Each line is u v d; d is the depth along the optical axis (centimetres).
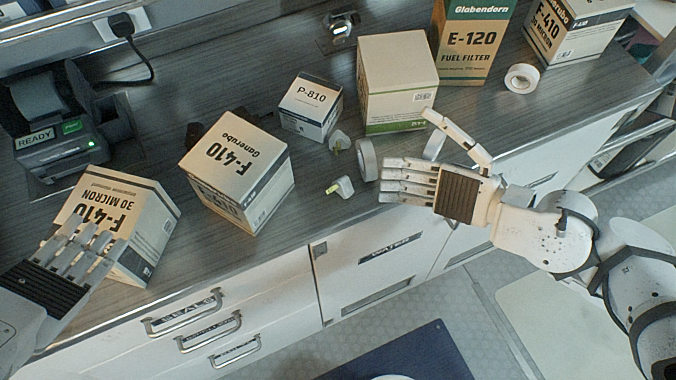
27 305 39.6
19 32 56.7
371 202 77.9
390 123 81.3
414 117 80.7
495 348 152.2
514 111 86.1
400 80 72.8
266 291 92.0
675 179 180.0
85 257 54.8
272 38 95.8
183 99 88.8
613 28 84.6
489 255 167.0
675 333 44.9
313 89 80.9
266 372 150.0
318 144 83.5
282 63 92.6
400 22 97.3
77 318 69.8
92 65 89.1
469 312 157.7
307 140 83.9
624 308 51.5
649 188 178.4
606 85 88.6
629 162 159.8
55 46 82.8
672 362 12.4
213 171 65.8
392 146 83.0
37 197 79.2
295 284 96.3
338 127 85.2
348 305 134.2
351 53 93.5
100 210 65.6
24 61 82.7
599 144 105.7
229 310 92.0
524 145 82.8
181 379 122.4
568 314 156.8
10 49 79.9
